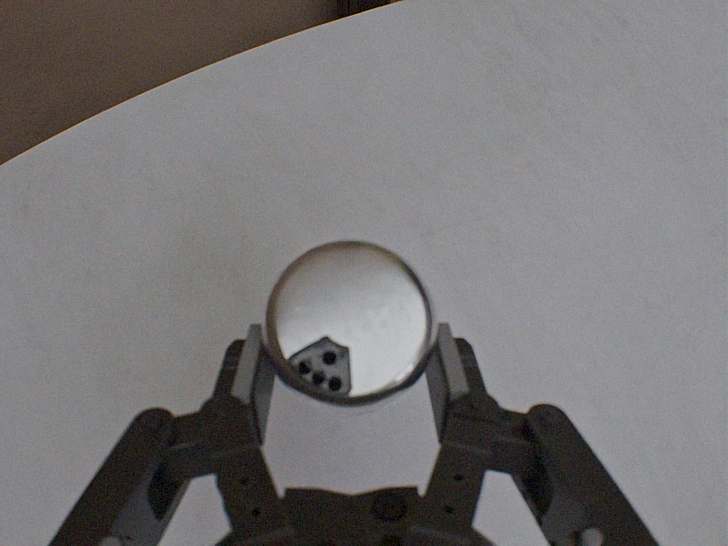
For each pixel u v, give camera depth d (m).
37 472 0.252
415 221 0.292
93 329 0.274
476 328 0.278
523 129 0.309
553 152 0.305
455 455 0.112
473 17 0.330
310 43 0.321
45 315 0.275
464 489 0.104
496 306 0.281
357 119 0.308
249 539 0.091
